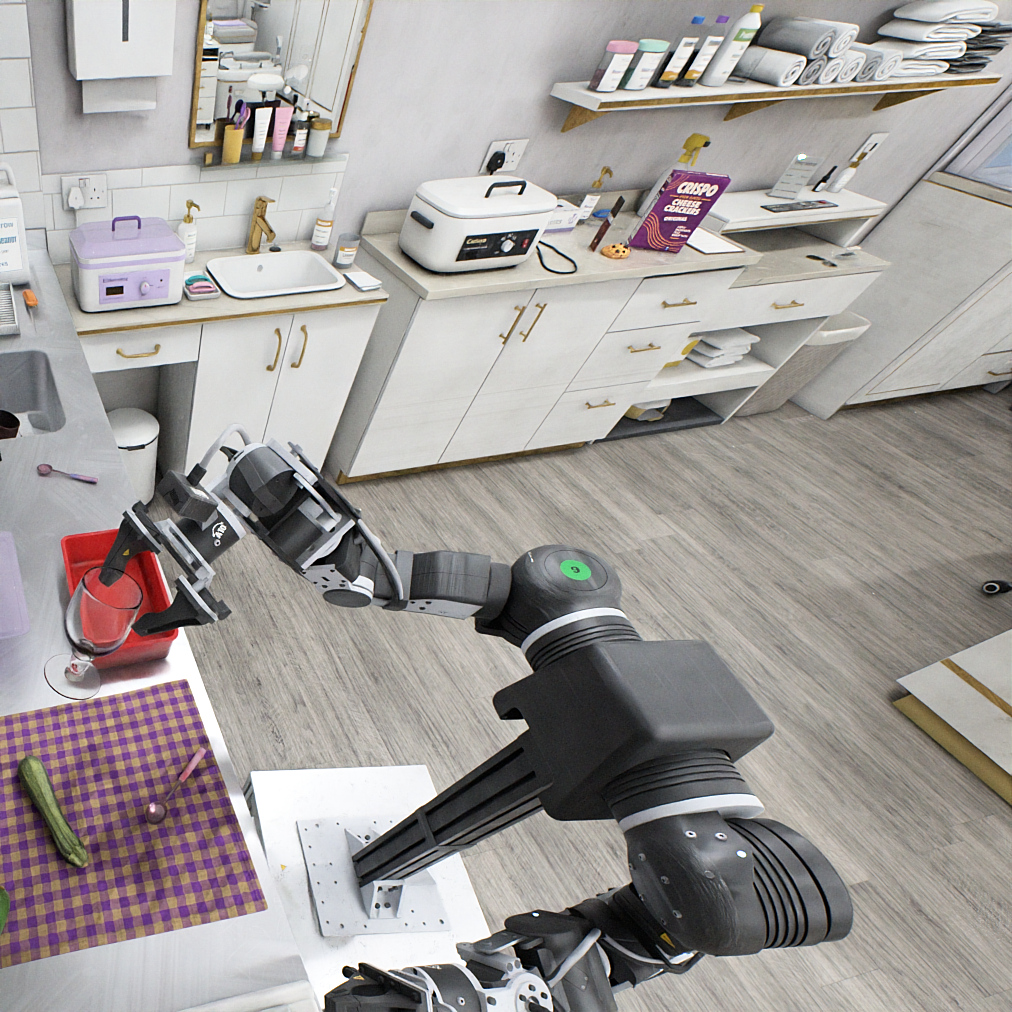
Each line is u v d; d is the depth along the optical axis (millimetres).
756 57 1827
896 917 1500
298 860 1137
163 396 2342
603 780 521
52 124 1650
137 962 664
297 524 588
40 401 1618
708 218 2145
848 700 1889
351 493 2508
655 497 2494
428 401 2192
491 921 1493
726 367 2590
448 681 1932
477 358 2077
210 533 547
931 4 1797
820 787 1711
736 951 433
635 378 2339
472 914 1079
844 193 2250
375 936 1056
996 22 1818
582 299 1972
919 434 2772
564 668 555
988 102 2218
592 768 526
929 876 1561
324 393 2081
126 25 1429
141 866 727
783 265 2198
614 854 1595
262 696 1896
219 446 490
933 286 2438
